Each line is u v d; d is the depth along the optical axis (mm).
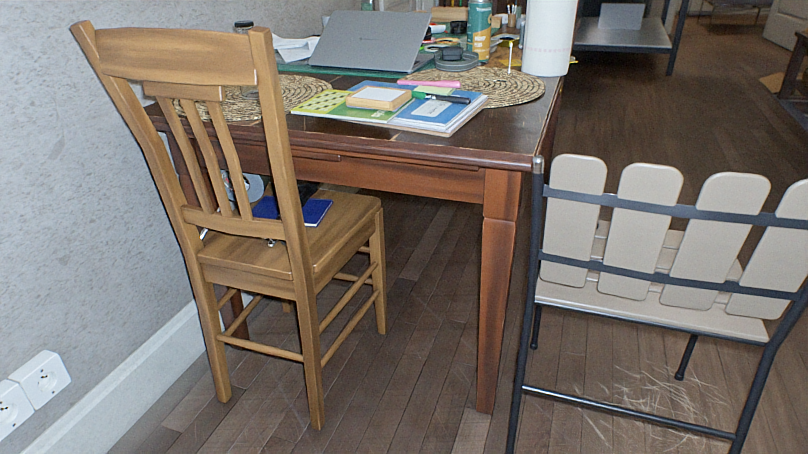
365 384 1393
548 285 1013
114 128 1131
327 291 1762
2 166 921
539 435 1241
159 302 1339
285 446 1229
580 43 4343
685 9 3966
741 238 750
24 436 1037
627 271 854
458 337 1547
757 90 3800
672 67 4188
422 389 1374
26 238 981
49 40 967
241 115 1049
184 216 1087
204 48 794
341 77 1330
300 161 1098
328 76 1343
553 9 1208
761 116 3281
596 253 1109
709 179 703
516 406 1076
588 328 1570
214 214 1044
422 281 1801
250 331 1592
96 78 1072
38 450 1060
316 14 1877
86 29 857
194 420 1301
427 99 1047
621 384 1374
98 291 1154
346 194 1382
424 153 899
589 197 789
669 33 5896
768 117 3259
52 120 995
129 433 1271
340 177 1084
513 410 1082
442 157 890
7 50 900
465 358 1470
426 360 1467
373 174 1053
